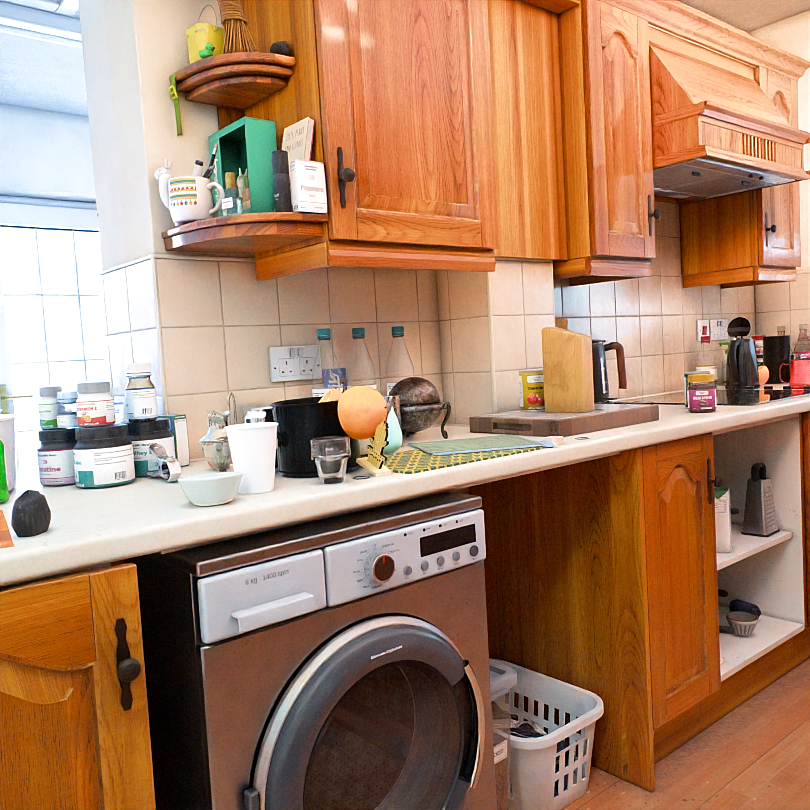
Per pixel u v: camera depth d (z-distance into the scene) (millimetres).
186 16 1756
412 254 1786
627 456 1902
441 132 1814
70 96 3737
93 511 1217
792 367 2897
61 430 1506
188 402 1763
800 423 2505
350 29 1648
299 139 1638
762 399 2464
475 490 2318
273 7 1713
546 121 2207
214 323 1802
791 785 1940
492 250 1959
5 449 1443
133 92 1717
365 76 1669
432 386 1916
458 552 1449
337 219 1624
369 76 1676
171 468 1457
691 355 3166
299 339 1952
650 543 1919
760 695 2425
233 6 1644
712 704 2257
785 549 2572
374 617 1346
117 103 1791
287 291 1927
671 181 2619
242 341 1849
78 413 1475
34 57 3257
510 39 2105
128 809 1048
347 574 1289
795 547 2546
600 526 1982
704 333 3201
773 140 2569
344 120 1632
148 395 1553
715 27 2562
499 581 2275
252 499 1239
